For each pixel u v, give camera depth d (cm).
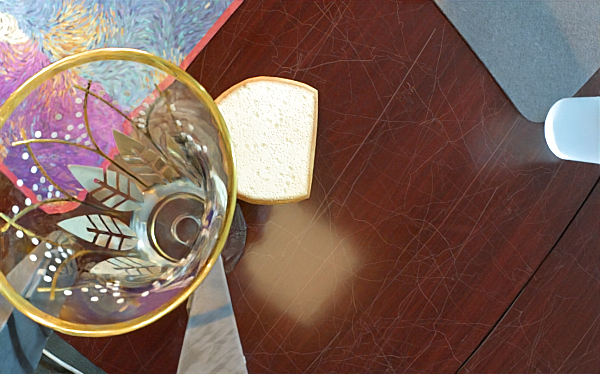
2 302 12.7
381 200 33.7
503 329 35.5
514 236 34.9
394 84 33.1
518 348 35.9
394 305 34.5
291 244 33.4
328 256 33.7
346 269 33.9
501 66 33.4
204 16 31.4
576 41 33.8
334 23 32.3
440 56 33.2
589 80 34.4
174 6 31.1
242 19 31.7
